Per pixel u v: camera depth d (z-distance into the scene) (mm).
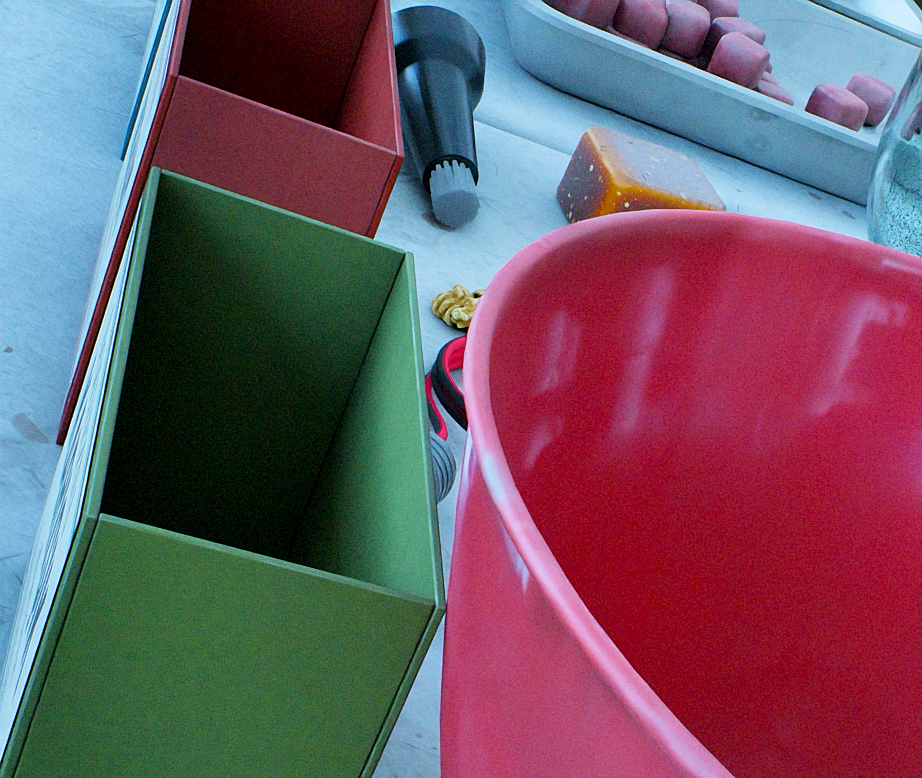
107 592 301
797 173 1003
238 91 600
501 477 271
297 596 309
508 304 329
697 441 435
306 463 454
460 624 302
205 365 435
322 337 436
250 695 318
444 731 321
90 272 589
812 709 477
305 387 443
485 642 285
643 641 443
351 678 320
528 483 383
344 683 320
